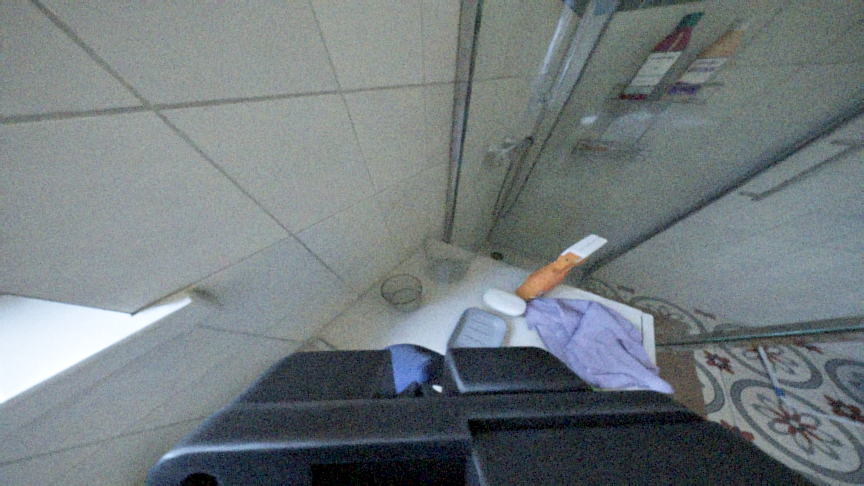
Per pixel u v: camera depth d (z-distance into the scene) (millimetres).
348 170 247
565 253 266
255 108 152
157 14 104
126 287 149
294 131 180
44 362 133
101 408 177
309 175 212
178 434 257
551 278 341
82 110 102
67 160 106
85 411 169
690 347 513
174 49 113
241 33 128
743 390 892
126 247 138
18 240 107
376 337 372
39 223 109
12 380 125
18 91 89
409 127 289
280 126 170
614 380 300
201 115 133
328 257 300
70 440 171
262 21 132
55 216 112
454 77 307
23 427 145
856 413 822
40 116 96
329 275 324
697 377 927
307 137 191
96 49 97
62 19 88
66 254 121
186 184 145
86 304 138
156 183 134
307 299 313
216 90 133
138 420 208
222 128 144
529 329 369
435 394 75
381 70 213
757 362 973
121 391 182
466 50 277
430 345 357
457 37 270
